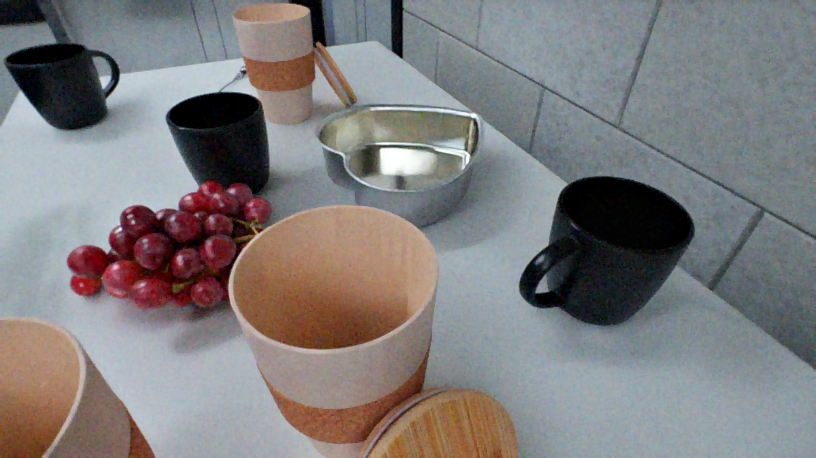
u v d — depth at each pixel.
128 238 0.326
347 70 0.746
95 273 0.324
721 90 0.386
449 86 0.816
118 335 0.324
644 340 0.324
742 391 0.293
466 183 0.450
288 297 0.240
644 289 0.292
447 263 0.385
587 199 0.343
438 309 0.345
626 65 0.465
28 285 0.360
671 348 0.319
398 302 0.252
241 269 0.199
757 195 0.382
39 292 0.356
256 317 0.216
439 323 0.335
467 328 0.331
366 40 1.932
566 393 0.291
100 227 0.420
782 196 0.365
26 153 0.525
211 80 0.707
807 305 0.369
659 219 0.323
